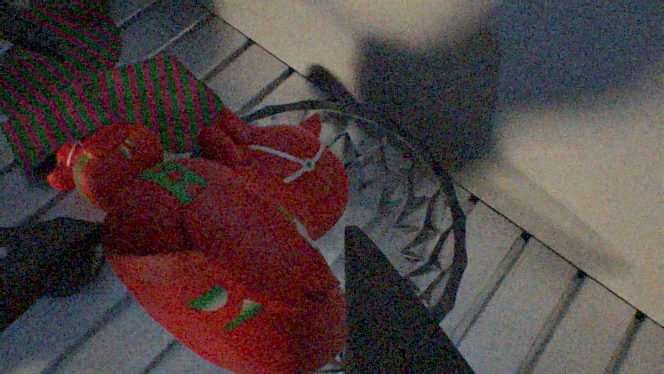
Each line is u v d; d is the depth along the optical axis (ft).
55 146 1.563
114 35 1.787
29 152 1.559
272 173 0.557
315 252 0.488
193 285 0.445
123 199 0.462
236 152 0.568
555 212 1.413
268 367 0.485
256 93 1.727
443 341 0.296
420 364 0.270
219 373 1.320
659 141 1.045
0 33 0.535
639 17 0.897
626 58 0.966
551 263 1.524
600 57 0.999
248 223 0.438
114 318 1.364
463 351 1.389
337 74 1.632
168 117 1.651
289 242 0.450
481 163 1.473
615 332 1.443
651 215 1.196
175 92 1.696
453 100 1.362
